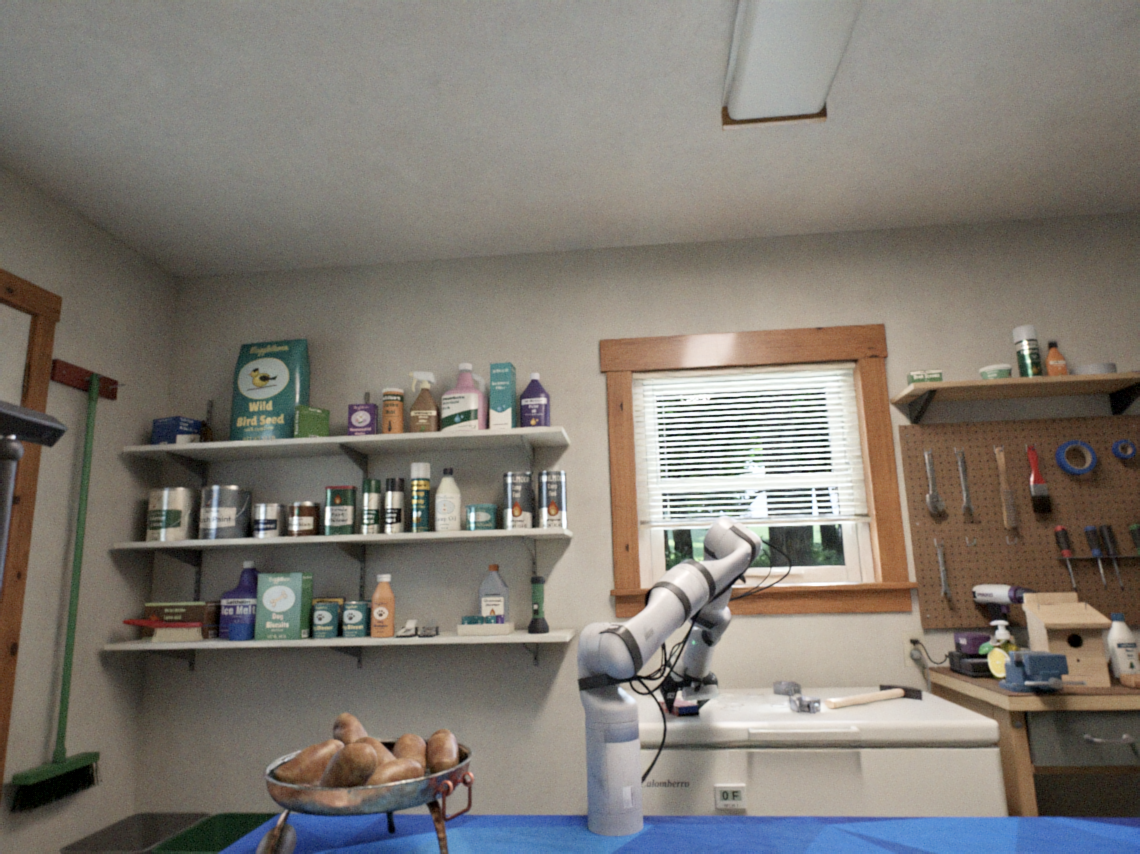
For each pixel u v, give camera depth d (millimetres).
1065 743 1780
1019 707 1790
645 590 2447
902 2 1593
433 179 2247
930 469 2416
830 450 2633
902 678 2363
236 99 1852
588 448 2609
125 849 2408
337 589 2603
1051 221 2598
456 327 2747
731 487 2595
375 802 942
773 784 1762
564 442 2545
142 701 2596
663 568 2566
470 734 2464
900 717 1807
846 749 1767
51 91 1803
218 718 2558
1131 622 2306
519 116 1951
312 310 2820
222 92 1824
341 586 2604
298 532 2478
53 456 2250
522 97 1874
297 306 2829
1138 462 2394
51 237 2281
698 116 1972
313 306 2823
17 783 2006
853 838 1128
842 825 1187
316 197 2333
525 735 2446
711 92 1874
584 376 2661
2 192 2109
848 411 2597
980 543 2395
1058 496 2398
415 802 971
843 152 2161
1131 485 2382
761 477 2592
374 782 973
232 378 2799
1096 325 2514
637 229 2608
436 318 2762
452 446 2563
